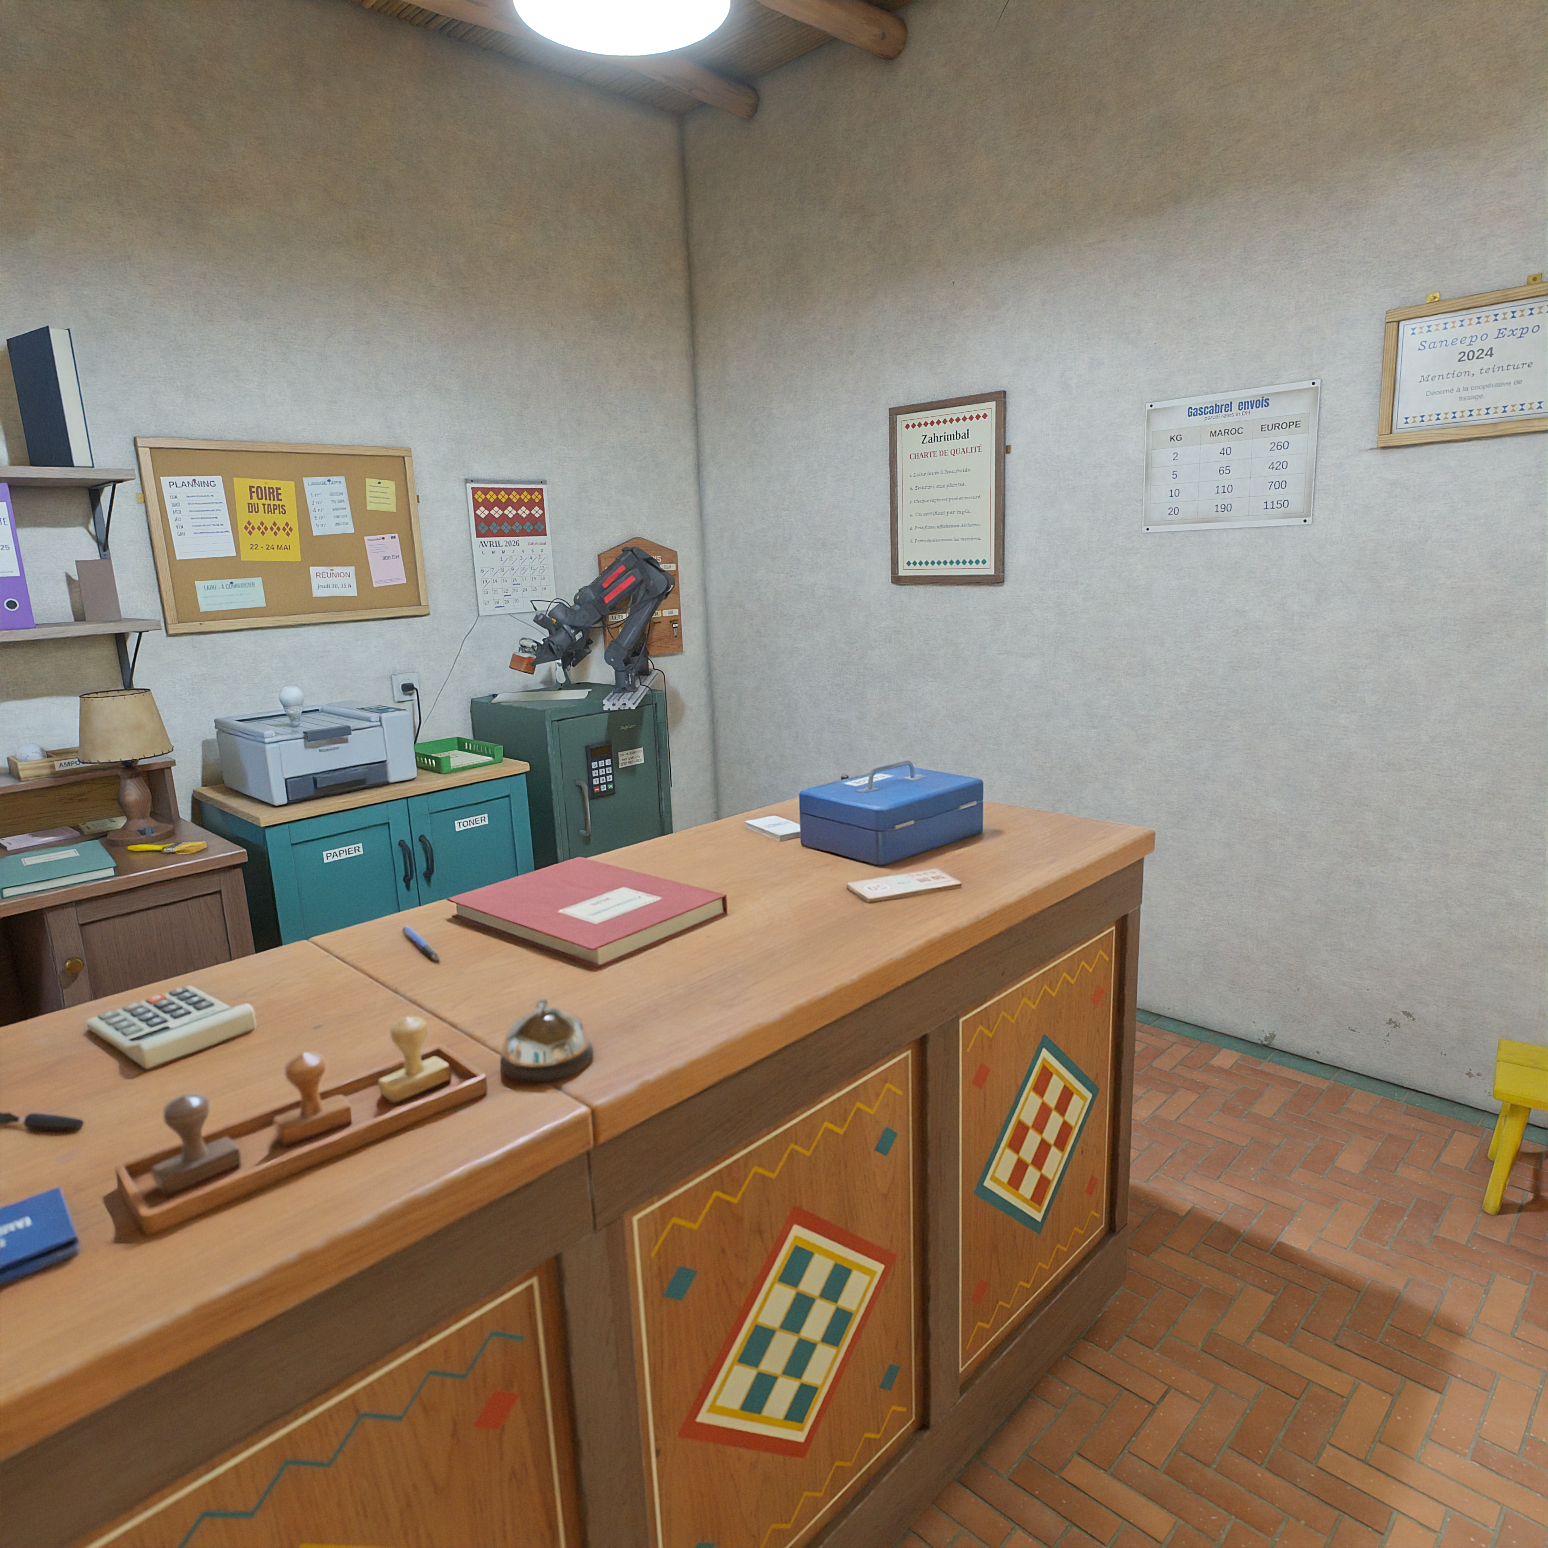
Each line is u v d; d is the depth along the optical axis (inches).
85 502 100.52
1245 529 101.90
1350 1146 91.74
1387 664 95.32
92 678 102.81
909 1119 50.70
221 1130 32.93
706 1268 41.46
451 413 126.08
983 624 125.11
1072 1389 66.96
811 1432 48.10
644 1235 38.74
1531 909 90.92
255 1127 33.64
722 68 130.67
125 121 98.94
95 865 85.19
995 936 53.14
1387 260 89.56
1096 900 60.95
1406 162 87.34
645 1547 40.17
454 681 131.00
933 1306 53.58
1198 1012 114.80
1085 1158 65.94
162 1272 27.34
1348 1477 59.93
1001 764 126.99
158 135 100.98
